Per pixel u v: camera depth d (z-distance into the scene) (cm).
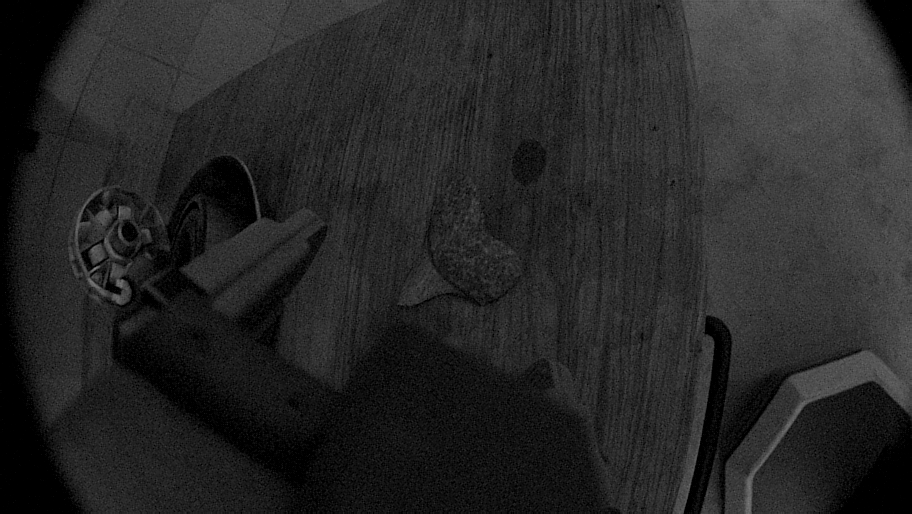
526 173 19.7
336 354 23.5
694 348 14.9
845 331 70.5
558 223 18.6
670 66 17.0
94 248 23.3
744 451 63.1
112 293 24.0
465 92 22.3
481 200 20.6
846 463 47.6
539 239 18.9
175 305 5.5
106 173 38.0
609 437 15.9
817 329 74.9
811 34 80.4
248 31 56.9
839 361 57.4
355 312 23.3
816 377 58.2
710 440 21.7
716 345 22.9
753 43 90.5
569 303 17.7
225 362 5.4
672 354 15.3
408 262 22.1
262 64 35.5
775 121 86.3
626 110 17.8
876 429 45.4
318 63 30.1
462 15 23.6
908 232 62.4
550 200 18.9
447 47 23.6
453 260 19.2
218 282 7.9
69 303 34.8
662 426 14.9
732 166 91.5
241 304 8.2
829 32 76.9
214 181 30.7
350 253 24.2
